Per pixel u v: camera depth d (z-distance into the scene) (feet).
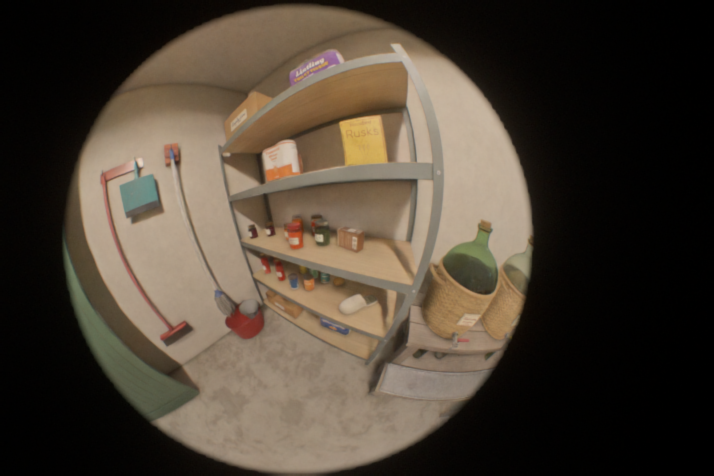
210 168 2.607
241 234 3.661
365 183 2.101
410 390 0.751
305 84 0.872
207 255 2.909
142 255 1.602
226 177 2.835
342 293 2.696
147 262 1.700
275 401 1.544
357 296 2.249
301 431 0.810
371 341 2.380
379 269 1.451
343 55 0.896
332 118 1.810
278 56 1.249
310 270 3.290
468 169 0.772
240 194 2.491
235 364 2.418
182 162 2.023
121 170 0.868
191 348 2.366
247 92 2.533
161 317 1.755
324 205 2.832
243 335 3.090
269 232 3.210
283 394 1.720
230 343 3.056
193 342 2.458
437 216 0.733
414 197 1.626
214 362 2.364
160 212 1.875
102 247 0.731
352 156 1.329
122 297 1.071
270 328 3.612
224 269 3.331
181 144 1.858
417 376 0.918
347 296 2.584
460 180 0.959
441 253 1.548
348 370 2.087
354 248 1.931
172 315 2.102
